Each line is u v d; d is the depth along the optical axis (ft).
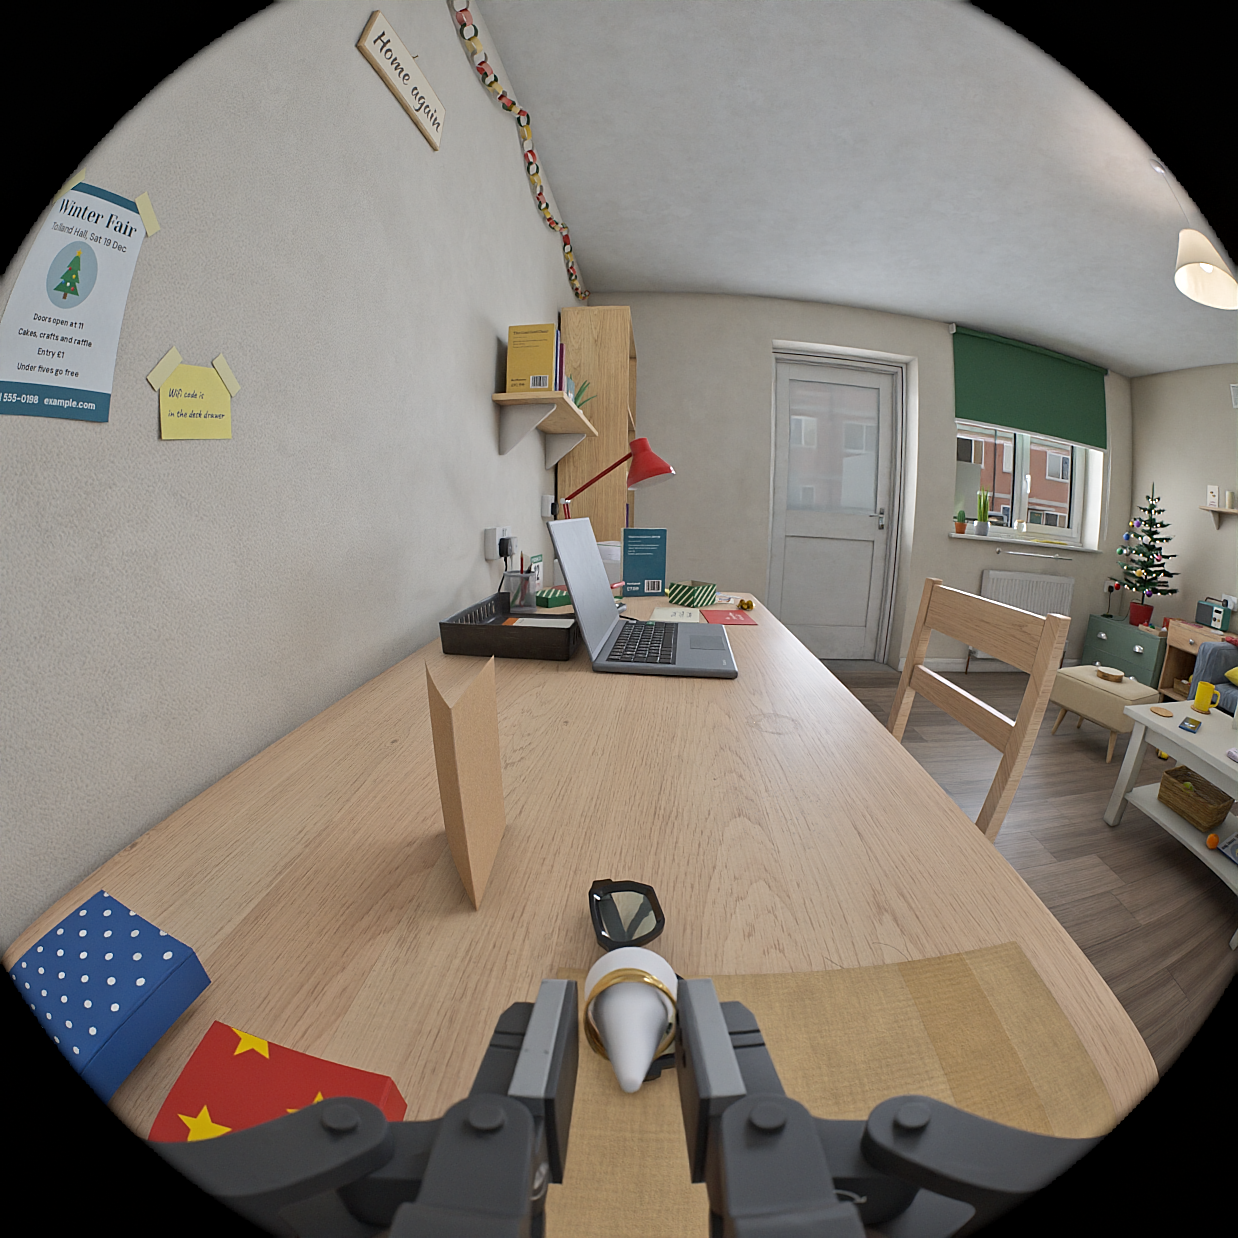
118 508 1.017
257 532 1.653
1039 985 0.658
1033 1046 0.528
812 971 0.823
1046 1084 0.436
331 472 2.105
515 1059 0.215
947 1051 0.585
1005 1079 0.486
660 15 2.438
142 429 1.060
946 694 2.941
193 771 1.324
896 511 10.339
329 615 2.170
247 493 1.576
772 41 2.628
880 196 4.960
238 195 1.141
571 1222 0.370
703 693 2.399
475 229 3.369
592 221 6.433
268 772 1.479
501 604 3.929
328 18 0.964
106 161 0.476
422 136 2.241
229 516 1.495
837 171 4.621
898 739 3.512
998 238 5.104
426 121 2.167
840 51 2.562
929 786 1.496
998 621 2.517
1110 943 2.685
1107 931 2.831
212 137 0.877
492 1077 0.198
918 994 0.724
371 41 1.336
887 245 6.222
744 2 2.146
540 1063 0.200
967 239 5.417
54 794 0.769
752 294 8.964
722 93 3.520
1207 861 2.596
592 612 2.914
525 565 5.169
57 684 0.824
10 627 0.669
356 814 1.321
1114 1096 0.310
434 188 2.576
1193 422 6.513
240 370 1.432
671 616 4.043
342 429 2.149
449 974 0.824
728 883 1.120
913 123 3.348
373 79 1.567
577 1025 0.283
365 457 2.385
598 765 1.705
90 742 0.923
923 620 3.320
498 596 3.902
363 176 1.833
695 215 6.167
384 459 2.580
